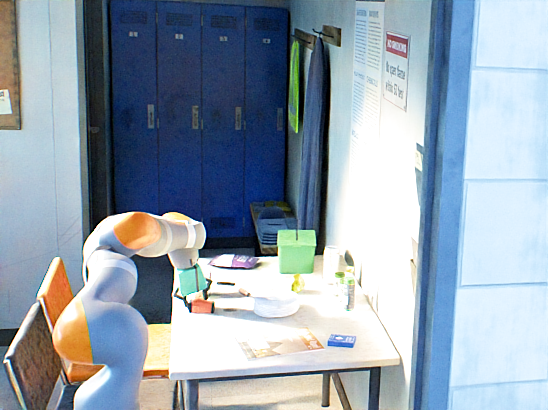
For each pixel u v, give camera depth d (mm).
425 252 1564
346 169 3944
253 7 6040
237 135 6208
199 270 3122
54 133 4309
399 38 2915
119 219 2607
